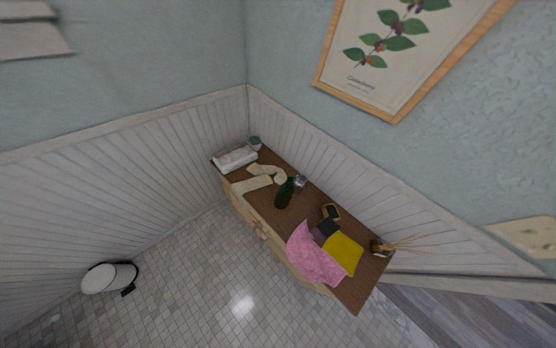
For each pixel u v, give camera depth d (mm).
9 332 962
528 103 278
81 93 468
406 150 461
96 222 822
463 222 450
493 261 463
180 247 1350
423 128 403
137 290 1161
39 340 981
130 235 1071
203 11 515
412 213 563
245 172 886
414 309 1247
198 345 1029
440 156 411
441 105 357
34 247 703
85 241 862
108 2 391
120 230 976
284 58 579
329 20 417
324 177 804
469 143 359
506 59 270
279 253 1090
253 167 906
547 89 259
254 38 625
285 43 543
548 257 369
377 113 438
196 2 490
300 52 523
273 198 807
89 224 803
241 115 955
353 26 375
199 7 502
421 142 423
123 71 493
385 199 613
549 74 251
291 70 586
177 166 913
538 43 243
